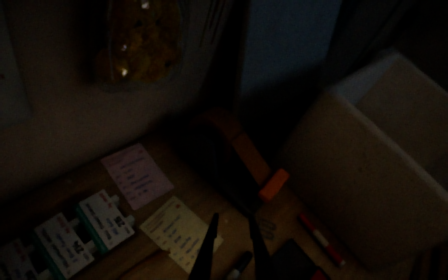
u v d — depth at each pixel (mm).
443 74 2395
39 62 300
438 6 2185
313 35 725
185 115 664
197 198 534
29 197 432
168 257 448
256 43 542
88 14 304
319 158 530
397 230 462
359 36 1831
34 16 259
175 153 585
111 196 471
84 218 403
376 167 450
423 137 751
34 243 357
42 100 340
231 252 487
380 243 498
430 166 737
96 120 448
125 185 502
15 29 253
